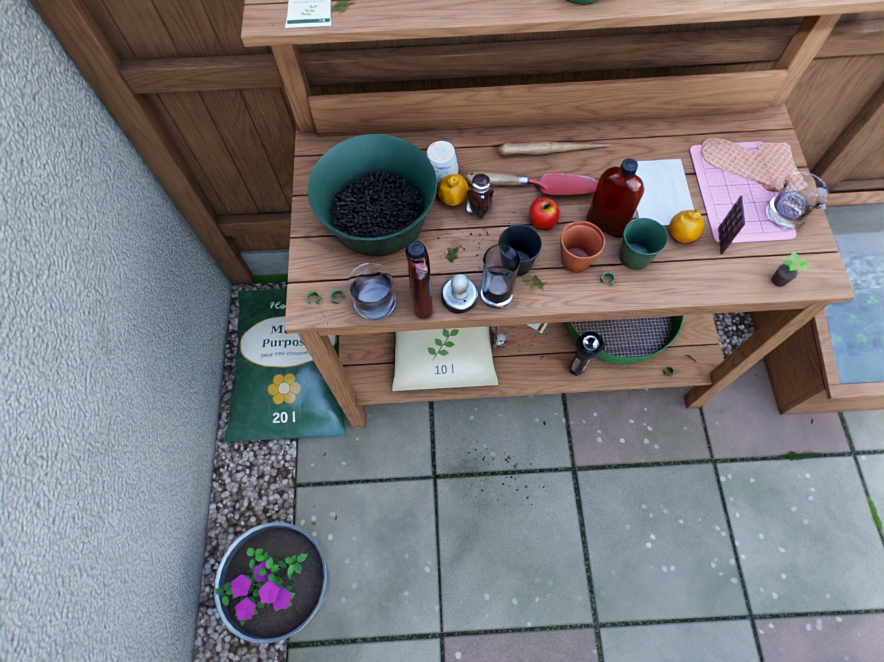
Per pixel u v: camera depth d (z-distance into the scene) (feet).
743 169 4.745
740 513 6.491
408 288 4.391
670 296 4.337
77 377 4.368
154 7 4.334
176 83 4.795
